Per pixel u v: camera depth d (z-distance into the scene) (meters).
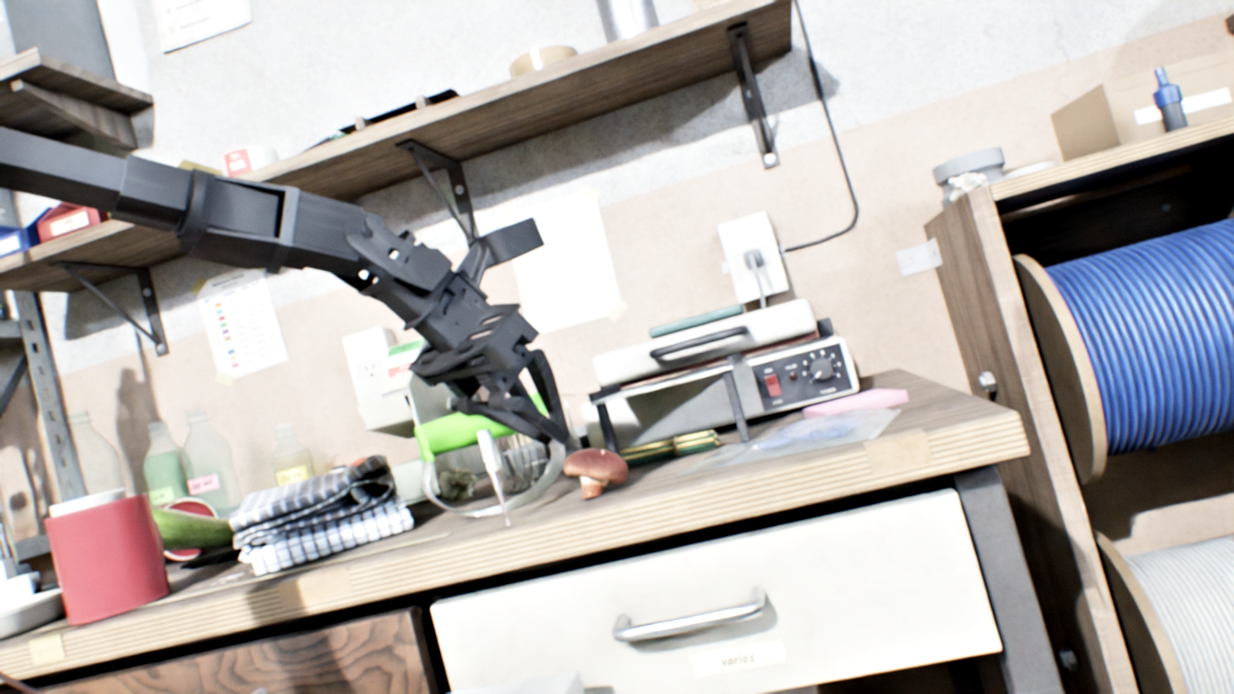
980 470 0.567
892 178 1.125
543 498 0.731
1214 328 0.799
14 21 1.197
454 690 0.622
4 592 0.887
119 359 1.385
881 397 0.726
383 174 1.209
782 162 1.156
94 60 1.336
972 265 0.888
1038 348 0.913
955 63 1.107
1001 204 0.887
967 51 1.104
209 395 1.350
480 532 0.628
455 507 0.849
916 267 1.117
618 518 0.585
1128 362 0.814
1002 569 0.565
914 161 1.119
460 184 1.251
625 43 0.997
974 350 0.998
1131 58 1.063
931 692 1.122
